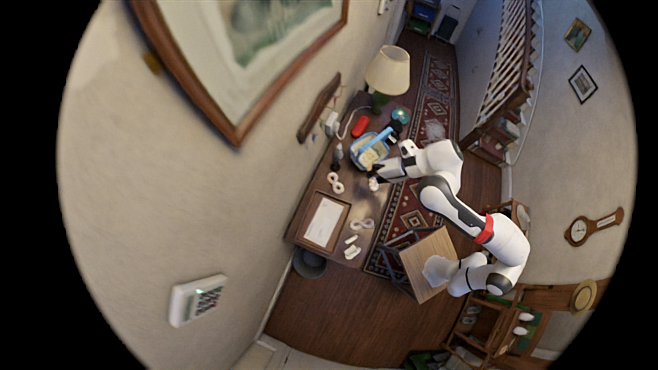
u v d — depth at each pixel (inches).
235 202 13.63
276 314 44.58
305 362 31.99
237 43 7.38
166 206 6.21
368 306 48.95
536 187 46.58
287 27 10.58
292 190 28.87
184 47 4.46
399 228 61.53
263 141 15.11
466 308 43.38
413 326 44.88
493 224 12.63
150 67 3.29
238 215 14.66
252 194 16.31
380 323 45.85
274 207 23.45
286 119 17.76
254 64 9.63
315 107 22.82
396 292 51.50
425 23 119.94
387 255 57.23
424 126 81.26
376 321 46.24
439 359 31.67
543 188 42.09
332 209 32.60
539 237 35.34
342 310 47.85
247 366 19.10
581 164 22.59
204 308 8.55
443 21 103.29
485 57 66.89
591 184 15.88
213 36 5.65
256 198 17.41
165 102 4.86
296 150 24.04
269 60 10.84
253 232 18.98
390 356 38.29
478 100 69.11
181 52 4.46
